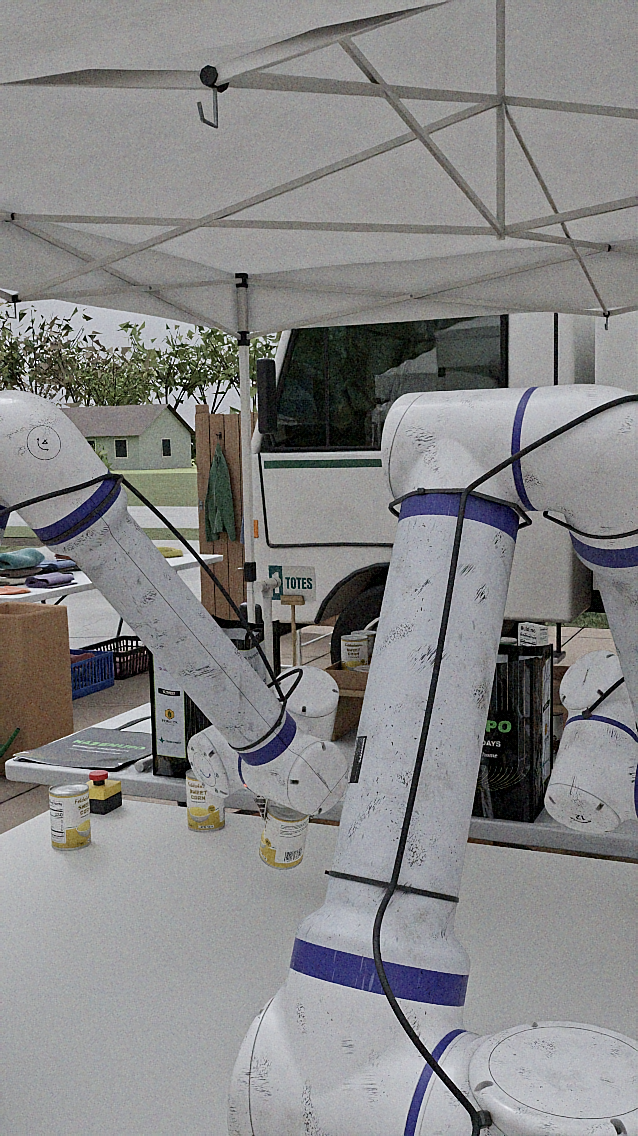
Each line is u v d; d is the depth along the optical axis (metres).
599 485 1.006
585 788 1.412
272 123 3.515
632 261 4.068
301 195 4.092
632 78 3.255
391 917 0.943
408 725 0.988
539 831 2.359
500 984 1.573
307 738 1.476
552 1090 0.826
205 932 1.761
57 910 1.858
